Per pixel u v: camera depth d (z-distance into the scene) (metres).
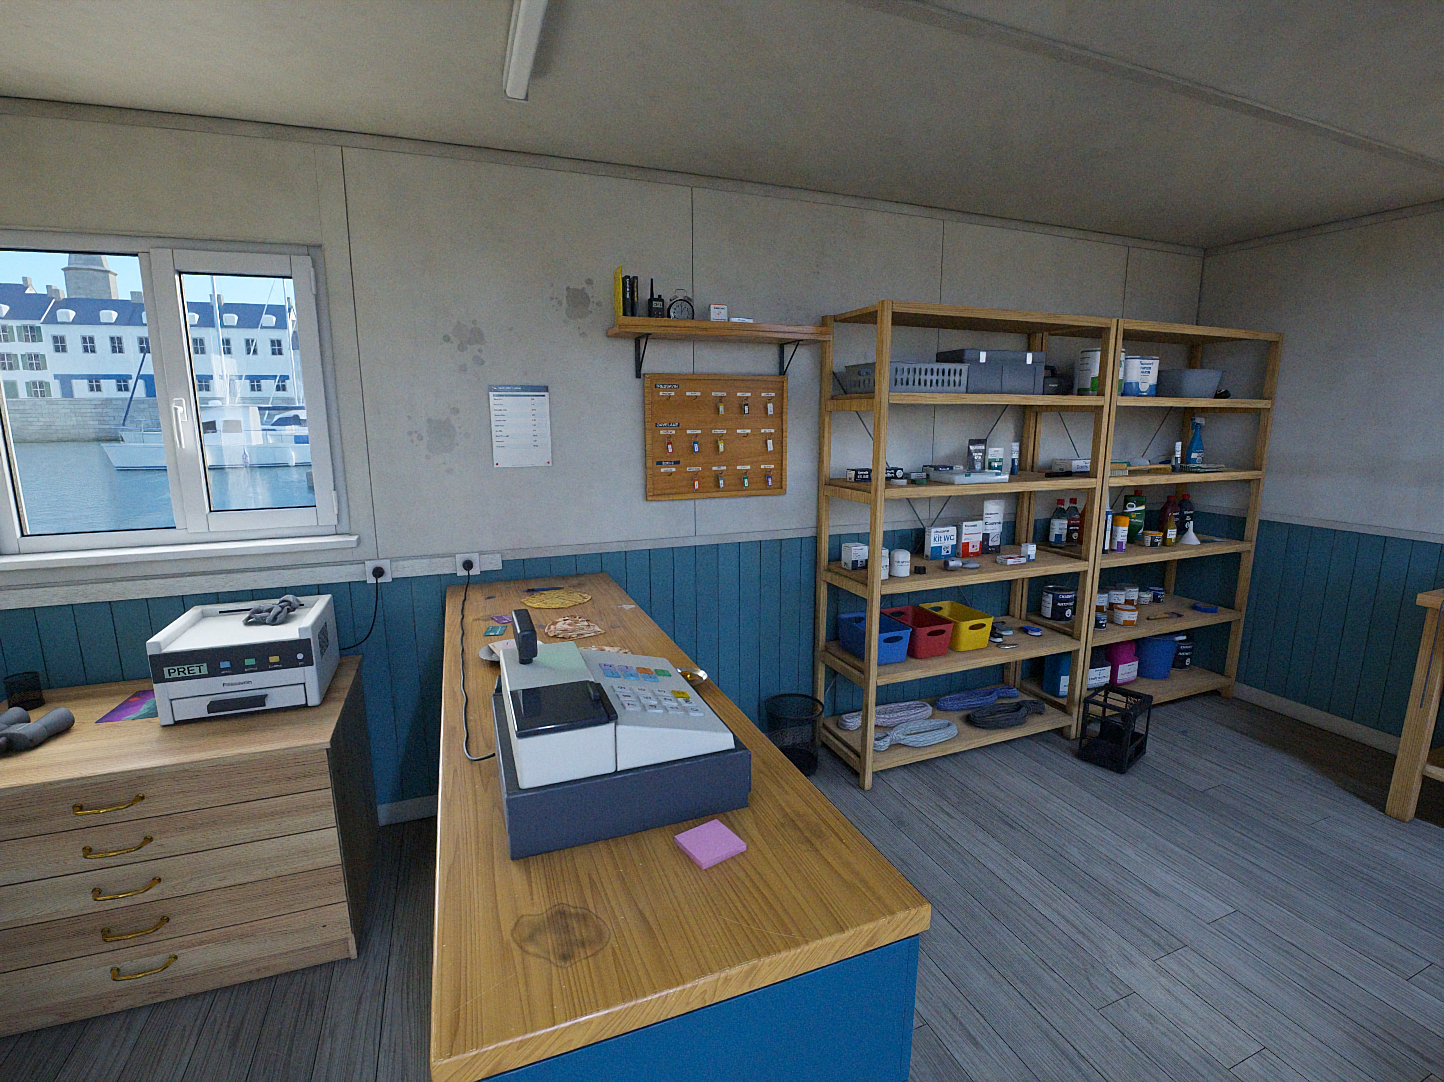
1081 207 2.920
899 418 3.070
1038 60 1.696
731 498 2.829
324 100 1.893
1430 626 2.375
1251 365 3.448
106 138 1.895
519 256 2.367
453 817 1.038
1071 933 1.981
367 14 1.484
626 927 0.813
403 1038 1.644
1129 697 3.369
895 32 1.577
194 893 1.692
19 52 1.575
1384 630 2.993
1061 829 2.489
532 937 0.796
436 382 2.339
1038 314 2.675
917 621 3.137
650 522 2.716
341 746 1.942
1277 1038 1.615
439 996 0.711
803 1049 0.810
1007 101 1.927
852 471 2.796
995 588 3.461
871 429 3.025
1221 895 2.124
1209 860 2.296
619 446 2.616
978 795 2.724
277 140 2.050
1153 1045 1.611
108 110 1.882
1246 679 3.576
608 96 1.903
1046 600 3.397
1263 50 1.617
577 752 0.954
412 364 2.301
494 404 2.416
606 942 0.789
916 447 3.132
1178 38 1.577
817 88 1.860
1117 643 3.494
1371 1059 1.547
